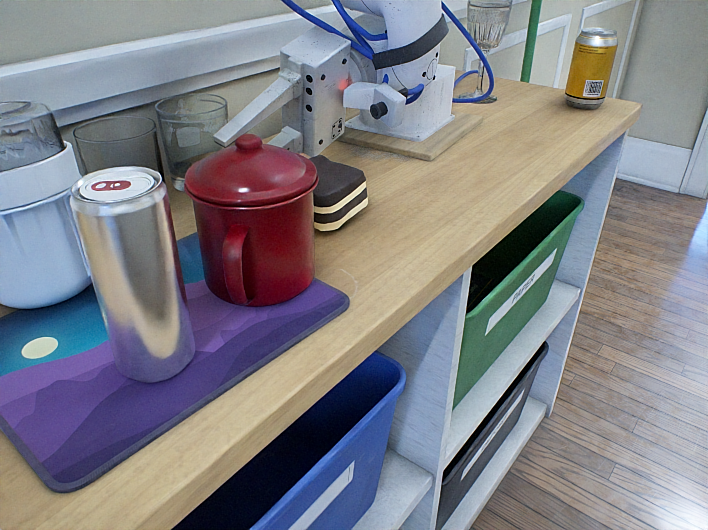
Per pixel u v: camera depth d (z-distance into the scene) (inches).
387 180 28.56
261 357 17.26
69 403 15.64
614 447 52.50
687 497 48.15
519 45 59.08
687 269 78.04
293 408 16.50
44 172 17.06
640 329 67.02
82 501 13.27
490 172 29.49
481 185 28.14
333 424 31.42
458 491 42.86
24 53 22.62
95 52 24.33
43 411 15.39
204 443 14.71
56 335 18.06
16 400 15.72
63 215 18.02
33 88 22.79
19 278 17.81
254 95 32.84
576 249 46.23
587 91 37.58
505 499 47.86
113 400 15.75
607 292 73.31
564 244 42.24
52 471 13.79
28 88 22.62
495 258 48.26
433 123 33.31
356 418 30.00
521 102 39.77
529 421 53.01
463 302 25.84
